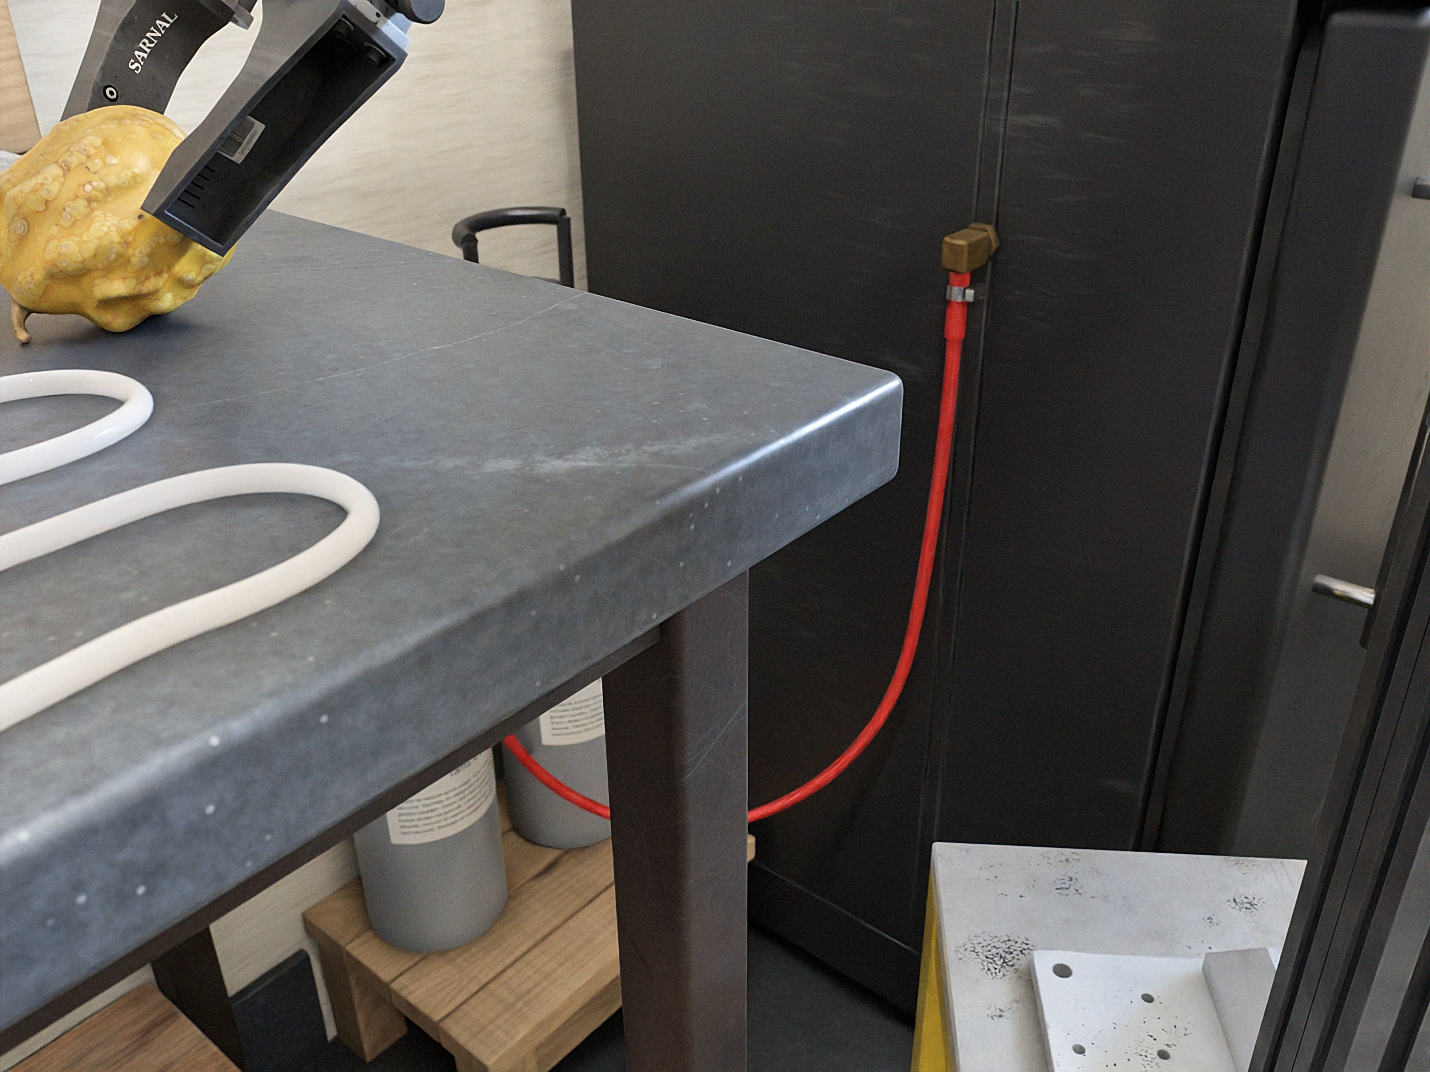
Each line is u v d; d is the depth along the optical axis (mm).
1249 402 708
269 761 226
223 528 283
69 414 343
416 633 246
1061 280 752
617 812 425
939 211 789
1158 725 831
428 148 926
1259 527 729
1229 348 703
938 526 846
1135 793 857
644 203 950
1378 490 842
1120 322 738
